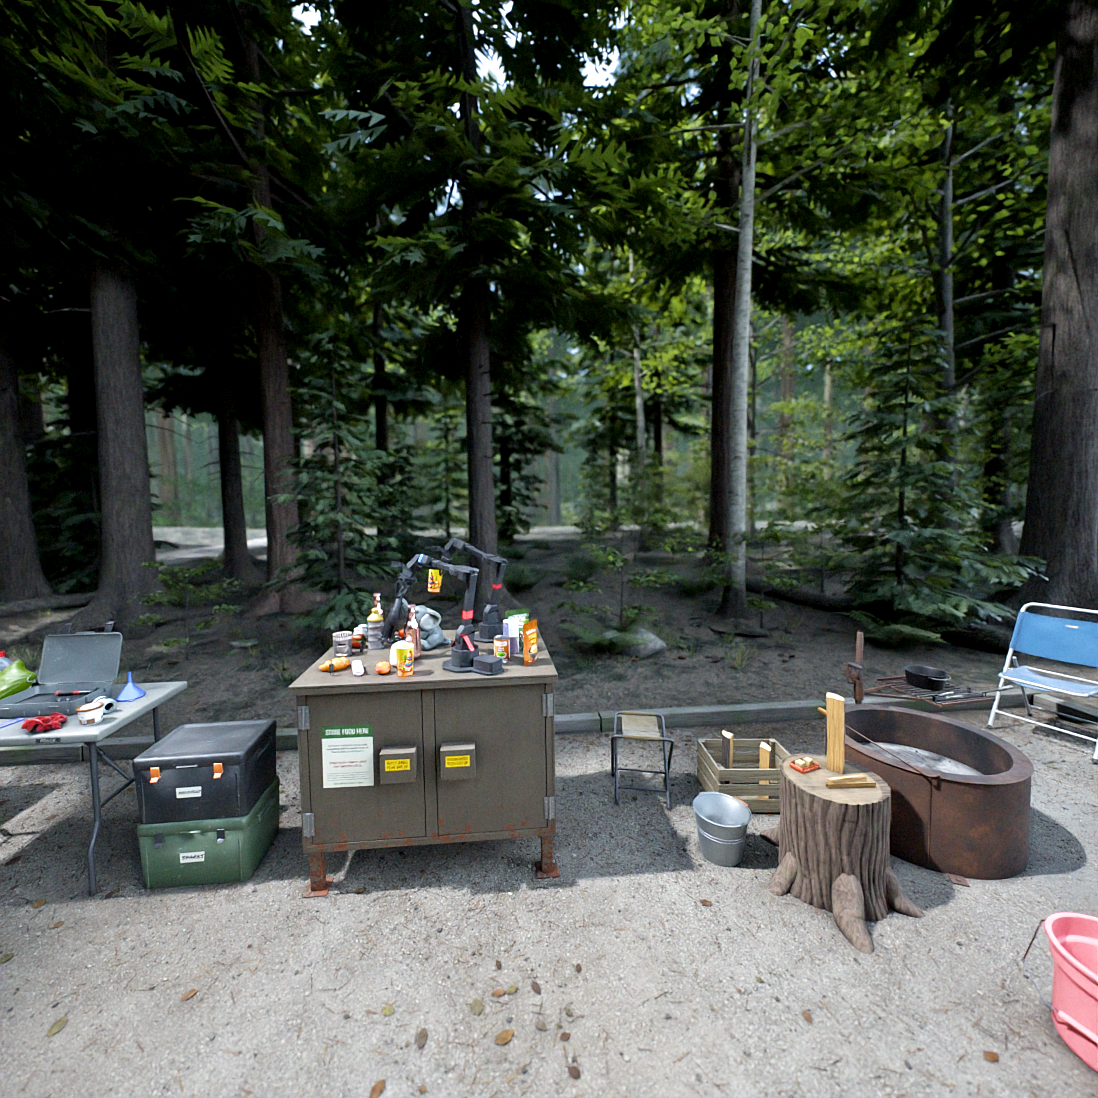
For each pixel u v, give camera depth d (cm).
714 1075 136.8
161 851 207.7
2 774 303.6
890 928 182.5
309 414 513.8
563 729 342.0
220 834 207.8
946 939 177.5
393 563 230.6
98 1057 144.3
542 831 209.1
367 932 185.2
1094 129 513.4
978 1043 143.5
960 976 163.7
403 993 161.4
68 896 205.5
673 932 182.6
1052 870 209.3
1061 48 532.5
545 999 158.8
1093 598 525.1
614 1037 147.1
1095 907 190.1
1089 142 515.4
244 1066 141.3
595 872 213.2
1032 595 551.7
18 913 197.2
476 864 219.3
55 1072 140.7
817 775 205.2
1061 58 532.6
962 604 444.7
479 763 205.2
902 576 552.1
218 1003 159.5
